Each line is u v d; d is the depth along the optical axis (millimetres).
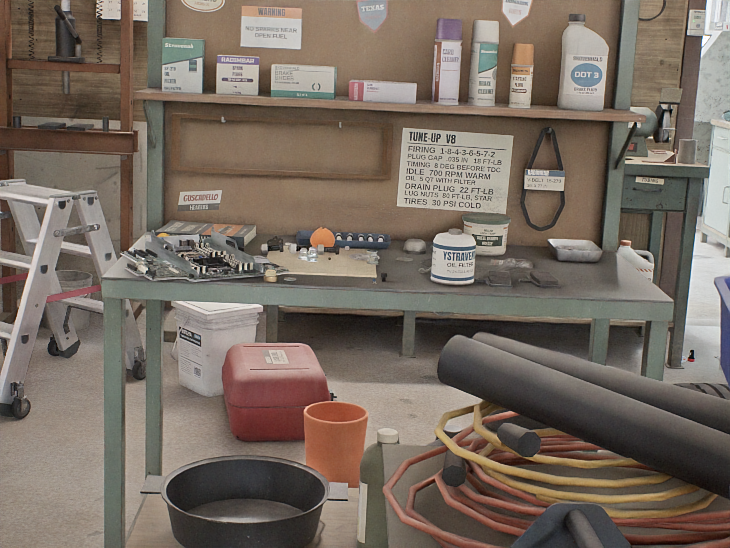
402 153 2863
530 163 2845
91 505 3330
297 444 3890
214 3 2778
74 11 5287
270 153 2859
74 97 5371
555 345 5287
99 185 5462
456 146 2861
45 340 4978
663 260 5578
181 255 2505
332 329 5381
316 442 3410
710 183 8049
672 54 5367
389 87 2666
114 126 5403
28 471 3554
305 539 2667
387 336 5304
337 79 2822
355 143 2856
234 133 2847
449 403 4393
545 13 2795
